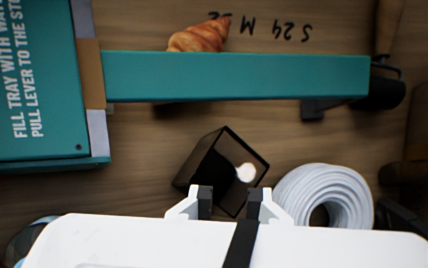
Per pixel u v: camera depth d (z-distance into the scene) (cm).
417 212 52.2
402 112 51.2
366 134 50.3
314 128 47.7
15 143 27.7
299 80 35.8
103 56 30.1
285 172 48.1
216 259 15.2
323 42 45.1
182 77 32.4
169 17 39.2
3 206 39.1
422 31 48.8
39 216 40.4
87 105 30.4
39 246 16.0
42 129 28.0
